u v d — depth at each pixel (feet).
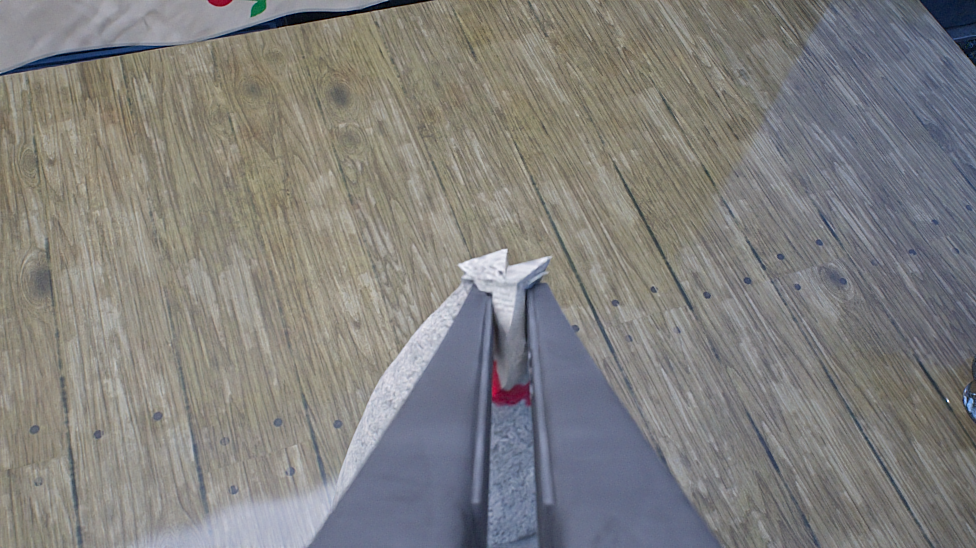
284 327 2.220
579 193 2.546
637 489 0.320
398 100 2.672
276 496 1.990
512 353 0.566
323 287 2.294
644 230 2.496
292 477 2.016
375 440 0.782
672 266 2.438
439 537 0.291
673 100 2.785
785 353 2.322
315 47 2.757
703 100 2.798
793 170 2.674
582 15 2.958
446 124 2.639
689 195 2.581
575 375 0.430
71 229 2.315
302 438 2.068
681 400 2.218
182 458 2.016
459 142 2.606
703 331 2.334
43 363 2.108
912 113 2.855
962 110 2.884
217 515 1.955
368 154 2.548
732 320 2.362
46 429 2.023
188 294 2.245
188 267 2.287
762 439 2.182
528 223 2.470
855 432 2.218
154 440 2.032
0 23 2.455
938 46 3.044
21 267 2.241
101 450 2.008
